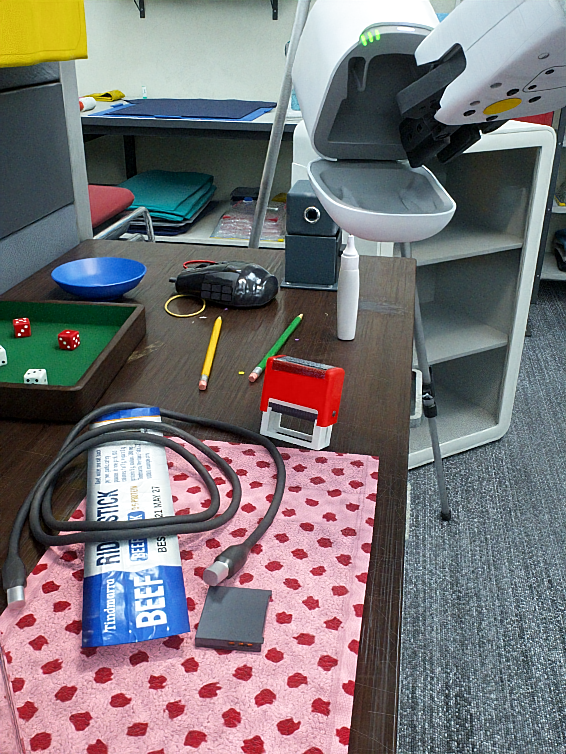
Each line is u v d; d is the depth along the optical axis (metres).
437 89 0.404
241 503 0.504
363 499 0.510
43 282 0.929
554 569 1.654
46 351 0.725
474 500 1.888
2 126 0.867
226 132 2.756
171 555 0.430
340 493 0.516
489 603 1.556
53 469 0.517
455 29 0.382
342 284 0.745
